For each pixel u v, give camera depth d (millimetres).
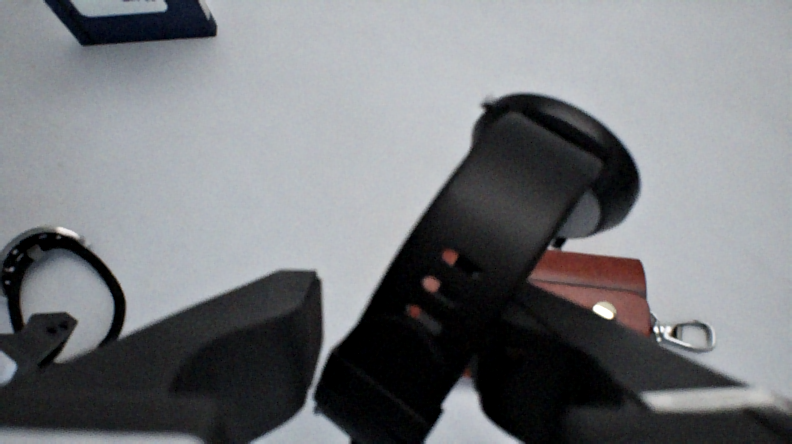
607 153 113
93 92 352
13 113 351
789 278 282
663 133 315
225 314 94
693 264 288
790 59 326
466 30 349
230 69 351
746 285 282
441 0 359
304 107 337
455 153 320
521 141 99
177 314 94
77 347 295
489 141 98
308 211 313
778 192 298
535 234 90
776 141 309
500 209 92
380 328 94
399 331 92
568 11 349
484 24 350
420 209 309
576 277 266
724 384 73
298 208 314
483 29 349
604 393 77
